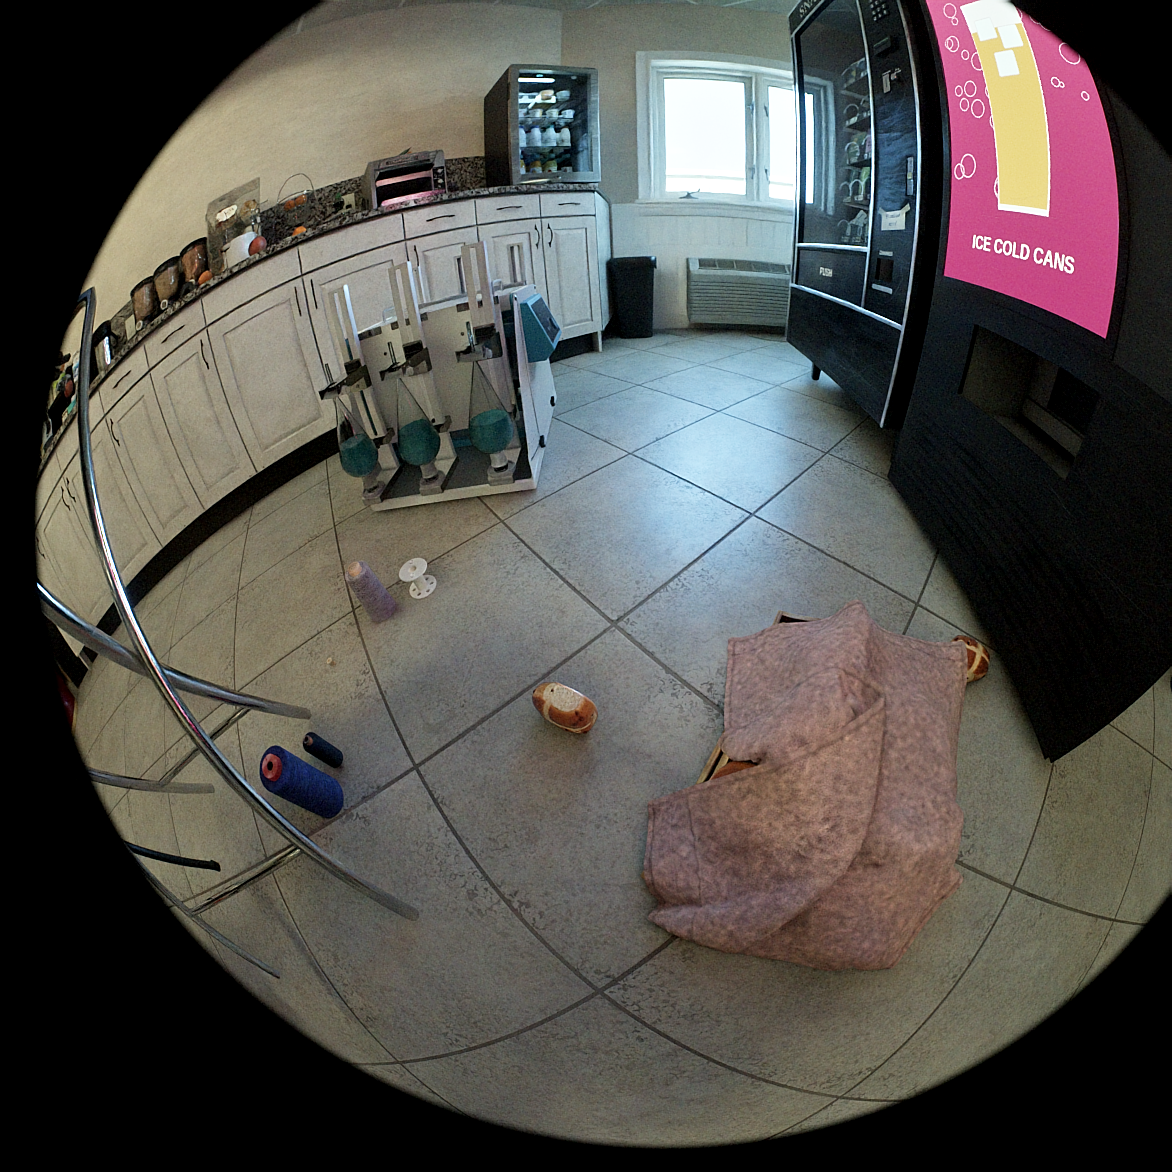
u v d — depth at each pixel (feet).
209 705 1.192
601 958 0.787
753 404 4.389
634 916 0.948
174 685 0.431
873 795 0.955
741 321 7.093
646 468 3.297
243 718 1.250
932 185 1.523
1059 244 0.772
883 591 2.186
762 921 0.754
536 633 2.023
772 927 0.723
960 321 1.716
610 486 3.098
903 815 0.929
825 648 1.477
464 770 1.394
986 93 0.537
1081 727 0.850
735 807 1.110
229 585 2.104
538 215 4.212
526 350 2.923
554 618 2.106
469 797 1.296
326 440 3.795
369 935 0.603
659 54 3.573
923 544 2.496
